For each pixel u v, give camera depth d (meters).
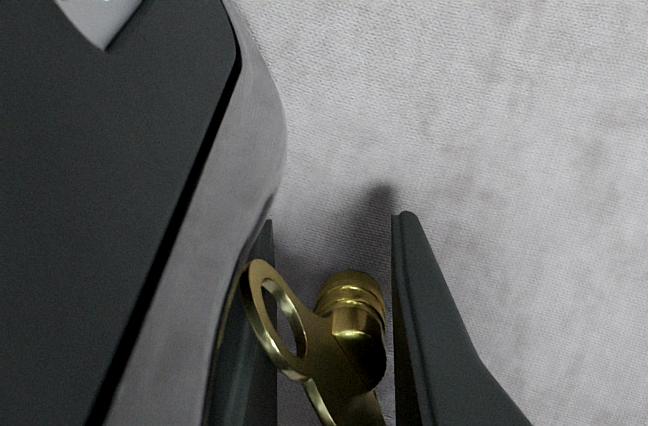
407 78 0.144
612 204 0.152
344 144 0.147
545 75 0.145
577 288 0.157
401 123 0.146
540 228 0.153
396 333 0.135
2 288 0.058
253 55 0.131
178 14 0.107
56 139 0.072
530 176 0.150
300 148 0.146
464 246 0.153
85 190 0.072
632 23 0.144
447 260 0.153
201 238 0.086
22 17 0.076
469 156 0.148
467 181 0.149
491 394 0.115
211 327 0.084
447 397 0.114
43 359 0.058
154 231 0.078
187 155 0.091
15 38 0.073
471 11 0.142
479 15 0.142
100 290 0.067
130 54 0.090
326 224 0.150
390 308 0.155
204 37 0.111
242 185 0.105
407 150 0.147
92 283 0.067
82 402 0.060
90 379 0.062
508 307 0.157
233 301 0.125
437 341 0.121
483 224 0.152
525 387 0.162
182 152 0.090
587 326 0.159
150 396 0.070
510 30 0.143
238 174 0.106
